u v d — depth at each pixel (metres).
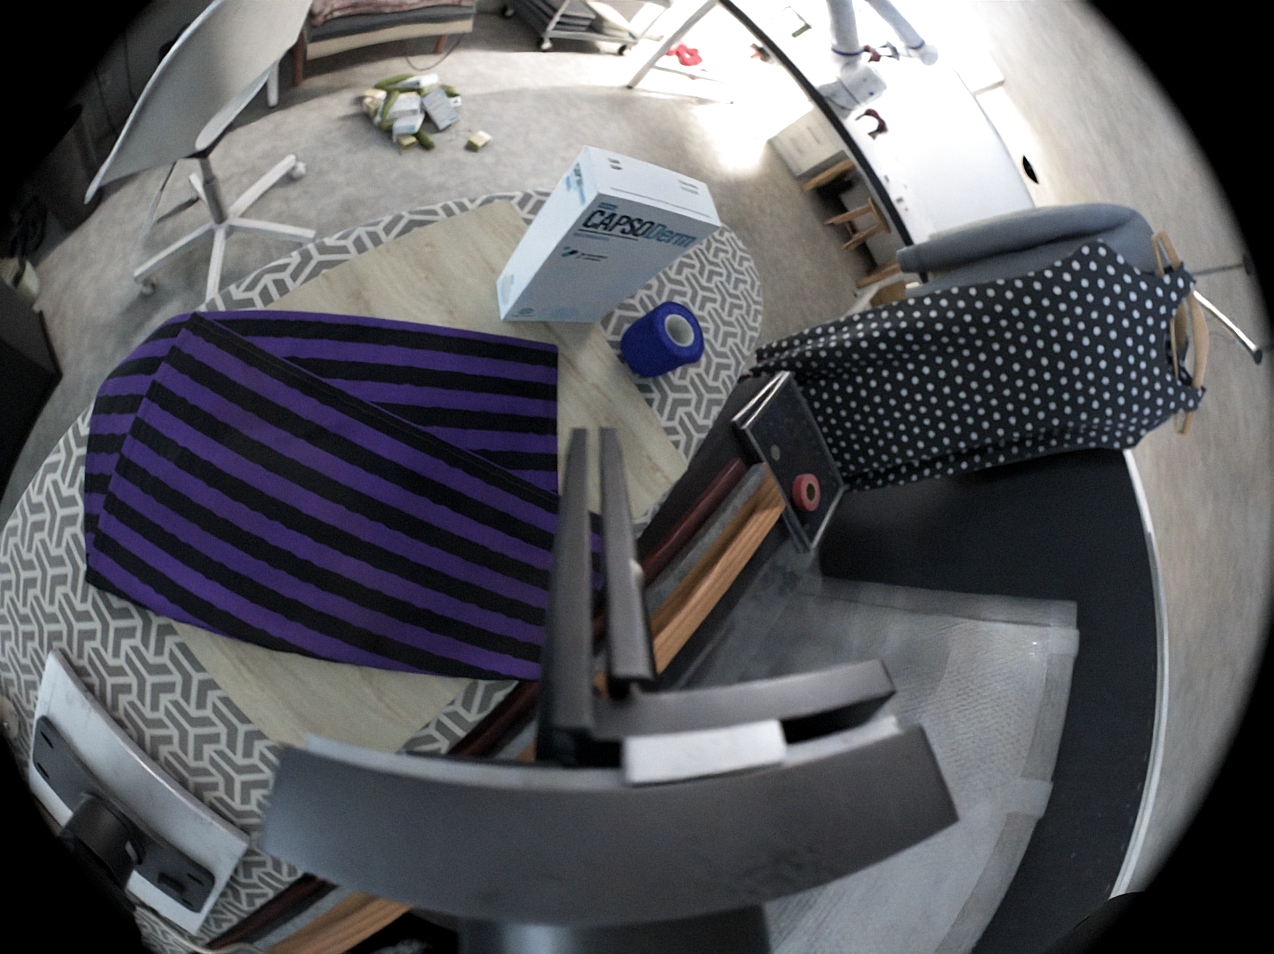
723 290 0.436
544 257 0.216
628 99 1.628
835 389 0.866
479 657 0.251
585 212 0.177
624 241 0.213
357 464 0.226
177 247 0.536
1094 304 0.322
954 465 0.754
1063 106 0.520
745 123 2.281
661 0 1.182
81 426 0.105
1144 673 0.191
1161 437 0.817
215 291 0.639
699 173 1.822
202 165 0.400
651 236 0.211
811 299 2.235
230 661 0.163
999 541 0.626
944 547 0.734
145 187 0.453
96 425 0.114
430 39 1.032
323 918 0.180
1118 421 0.368
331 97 0.830
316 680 0.195
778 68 1.821
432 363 0.259
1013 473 0.716
